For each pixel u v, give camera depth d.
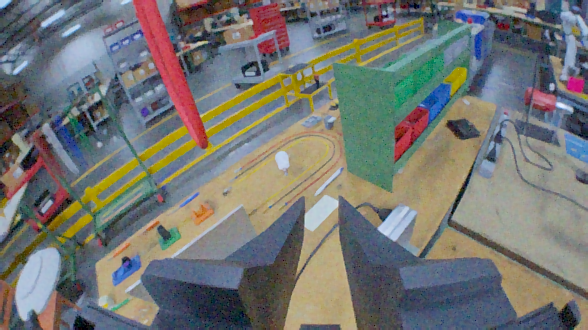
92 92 1.664
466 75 0.941
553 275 0.333
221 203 0.788
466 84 0.939
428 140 0.816
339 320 0.435
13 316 0.893
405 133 0.632
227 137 2.991
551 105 0.574
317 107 3.101
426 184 0.666
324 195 0.726
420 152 0.778
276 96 3.294
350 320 0.430
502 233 0.471
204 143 0.379
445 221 1.462
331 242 0.595
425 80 0.610
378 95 0.519
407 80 0.539
